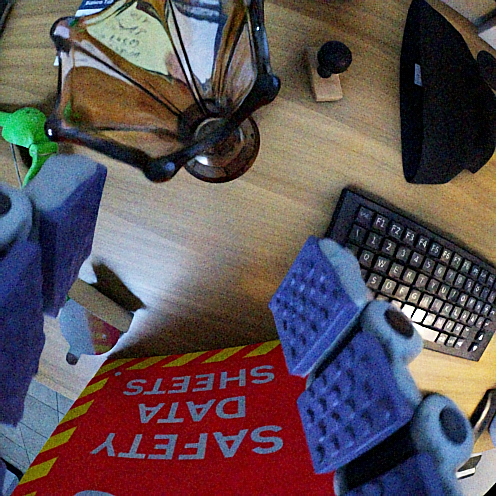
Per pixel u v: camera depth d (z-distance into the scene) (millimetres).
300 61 283
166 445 190
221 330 333
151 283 325
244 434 194
